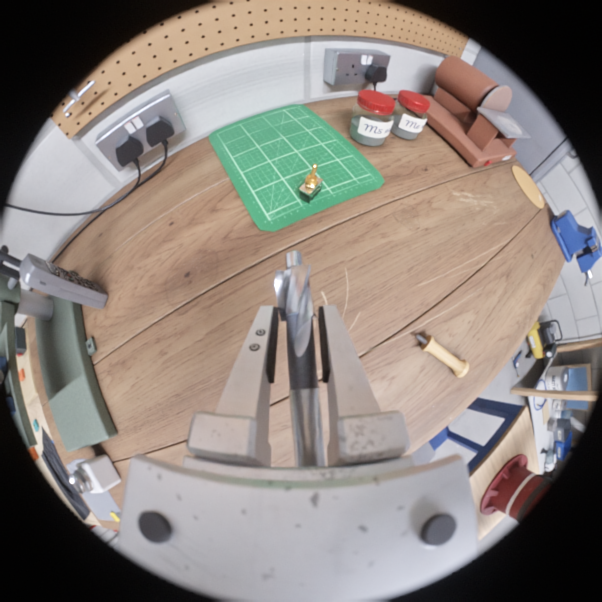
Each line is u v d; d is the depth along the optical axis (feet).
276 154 1.059
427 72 1.059
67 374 0.701
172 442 0.752
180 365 0.831
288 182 1.011
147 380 0.812
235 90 0.907
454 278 0.914
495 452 1.031
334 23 0.545
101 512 0.560
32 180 0.452
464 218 0.993
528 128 0.881
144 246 0.953
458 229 0.975
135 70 0.419
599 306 1.511
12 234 0.516
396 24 0.535
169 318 0.874
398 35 0.635
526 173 1.167
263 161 1.047
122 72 0.382
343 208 0.985
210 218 0.977
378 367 0.833
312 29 0.576
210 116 1.009
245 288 0.902
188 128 1.006
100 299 0.830
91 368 0.784
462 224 0.983
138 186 1.035
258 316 0.292
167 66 0.506
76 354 0.728
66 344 0.737
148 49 0.352
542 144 0.841
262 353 0.234
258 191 0.999
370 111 0.846
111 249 0.956
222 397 0.184
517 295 0.897
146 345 0.846
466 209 1.008
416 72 1.063
